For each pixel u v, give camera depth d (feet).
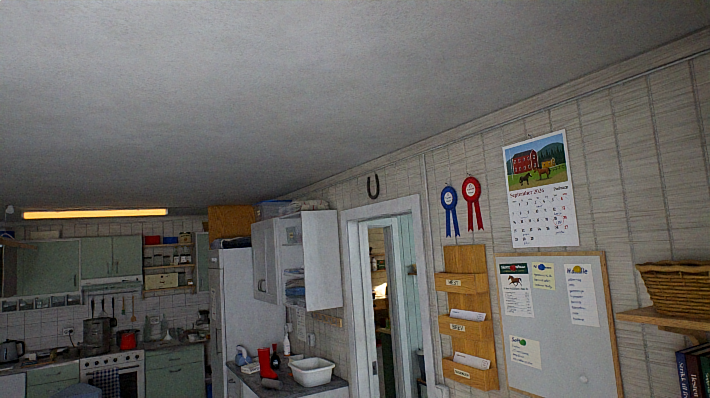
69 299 16.041
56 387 14.614
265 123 6.010
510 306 6.061
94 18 3.135
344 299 10.614
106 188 10.428
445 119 6.439
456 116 6.320
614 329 4.815
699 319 3.585
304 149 7.758
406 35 3.724
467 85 5.058
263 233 12.801
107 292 17.238
